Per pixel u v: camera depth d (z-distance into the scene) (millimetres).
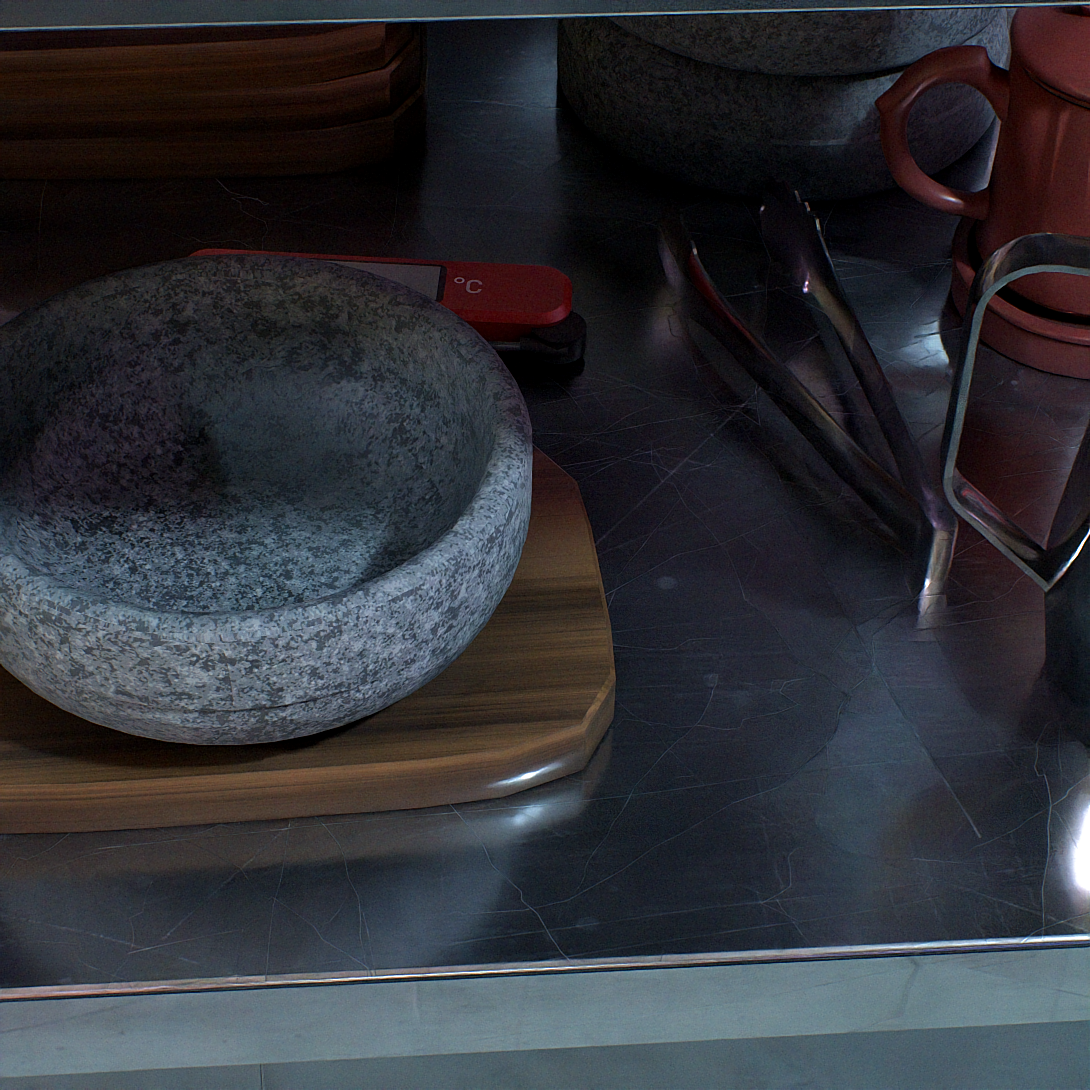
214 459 933
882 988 843
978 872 856
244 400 941
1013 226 1028
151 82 1087
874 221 1114
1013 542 876
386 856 855
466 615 837
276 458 934
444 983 824
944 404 1027
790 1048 942
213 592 886
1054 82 977
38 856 852
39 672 824
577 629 901
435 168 1134
